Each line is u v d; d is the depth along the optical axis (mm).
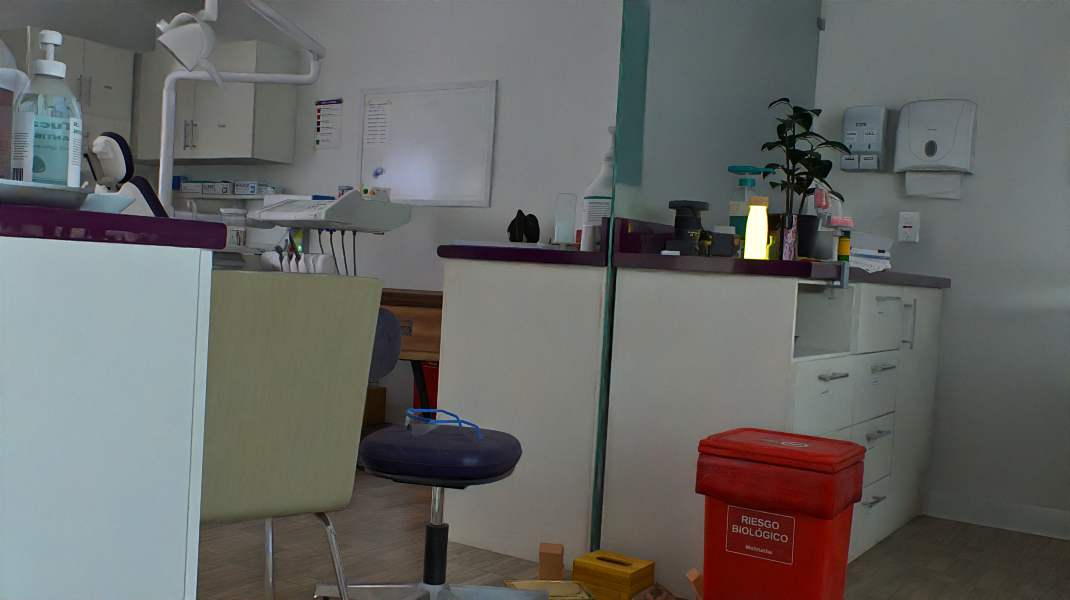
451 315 3226
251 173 6151
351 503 3646
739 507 2317
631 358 2873
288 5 5982
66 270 971
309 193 5881
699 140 3335
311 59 5876
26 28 5668
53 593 982
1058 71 3757
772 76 3832
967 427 3924
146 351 1051
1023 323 3818
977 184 3908
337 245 5757
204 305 1109
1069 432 3732
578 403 2968
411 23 5464
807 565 2234
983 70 3898
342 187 5133
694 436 2766
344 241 5728
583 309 2960
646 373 2847
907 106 3981
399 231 5505
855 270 2893
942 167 3878
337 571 1732
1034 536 3748
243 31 6195
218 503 1555
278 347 1533
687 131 3256
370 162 5606
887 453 3426
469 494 3184
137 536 1056
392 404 5522
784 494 2247
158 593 1083
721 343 2724
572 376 2979
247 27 6175
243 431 1542
